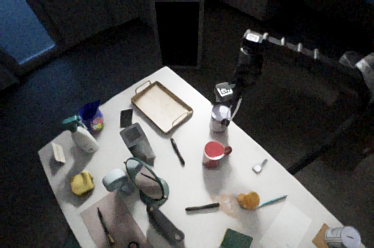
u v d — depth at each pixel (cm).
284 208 68.2
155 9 147.5
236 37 251.8
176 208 67.6
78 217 62.9
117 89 195.0
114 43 239.1
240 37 252.5
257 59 52.2
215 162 70.4
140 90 95.3
